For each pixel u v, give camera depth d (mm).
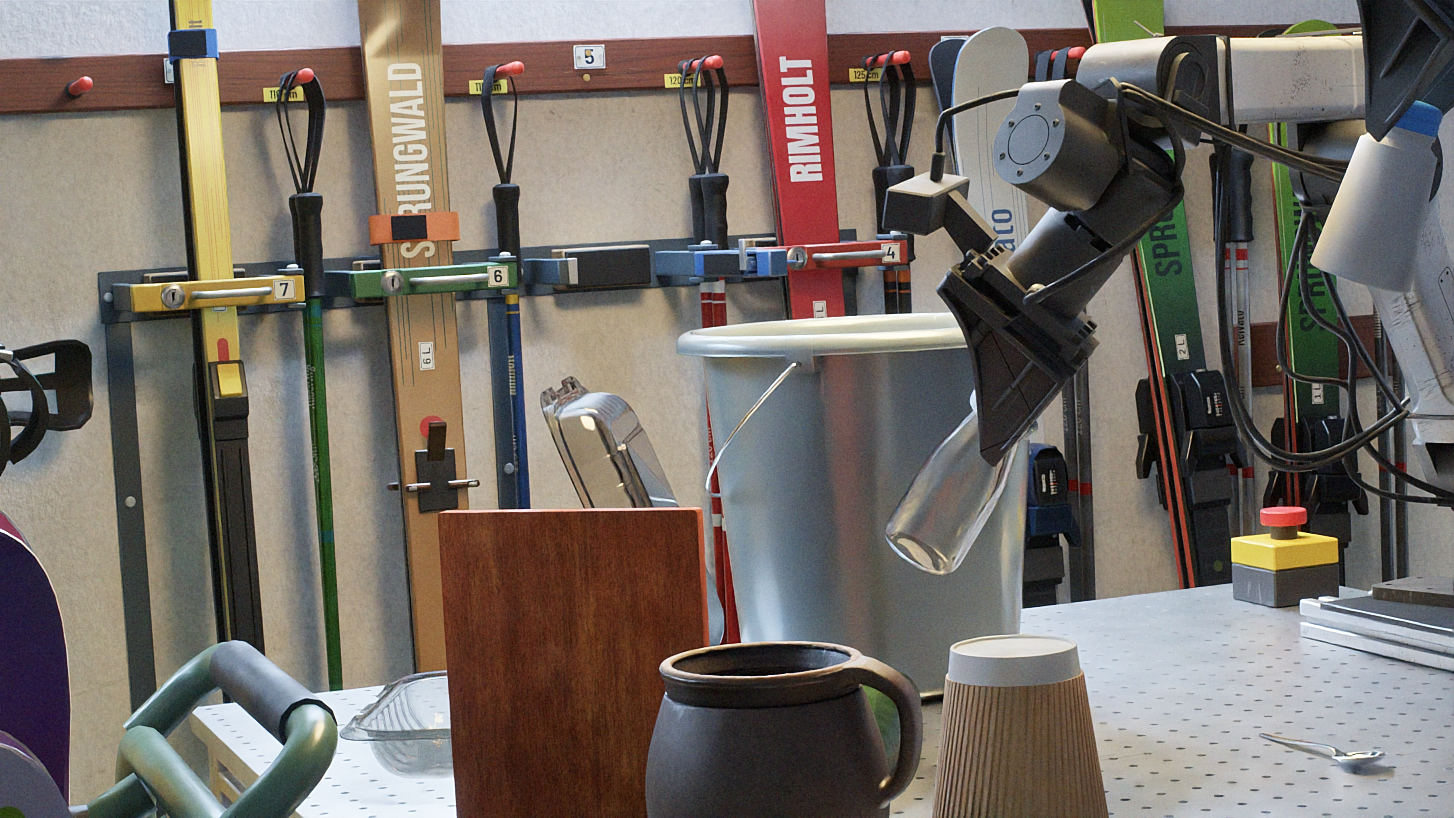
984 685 1405
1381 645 1929
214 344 3045
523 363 3355
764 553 1858
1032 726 1398
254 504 3236
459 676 1418
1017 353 1606
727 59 3401
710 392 1892
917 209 1578
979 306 1590
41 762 1288
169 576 3202
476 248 3322
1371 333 3805
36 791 1226
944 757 1427
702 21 3416
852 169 3509
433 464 3168
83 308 3142
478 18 3303
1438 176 1767
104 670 3179
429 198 3189
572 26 3350
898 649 1830
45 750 1410
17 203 3105
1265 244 3760
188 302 3005
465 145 3308
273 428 3239
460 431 3190
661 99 3402
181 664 3214
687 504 3451
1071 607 2239
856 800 1208
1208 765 1601
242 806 1229
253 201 3211
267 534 3245
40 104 3078
